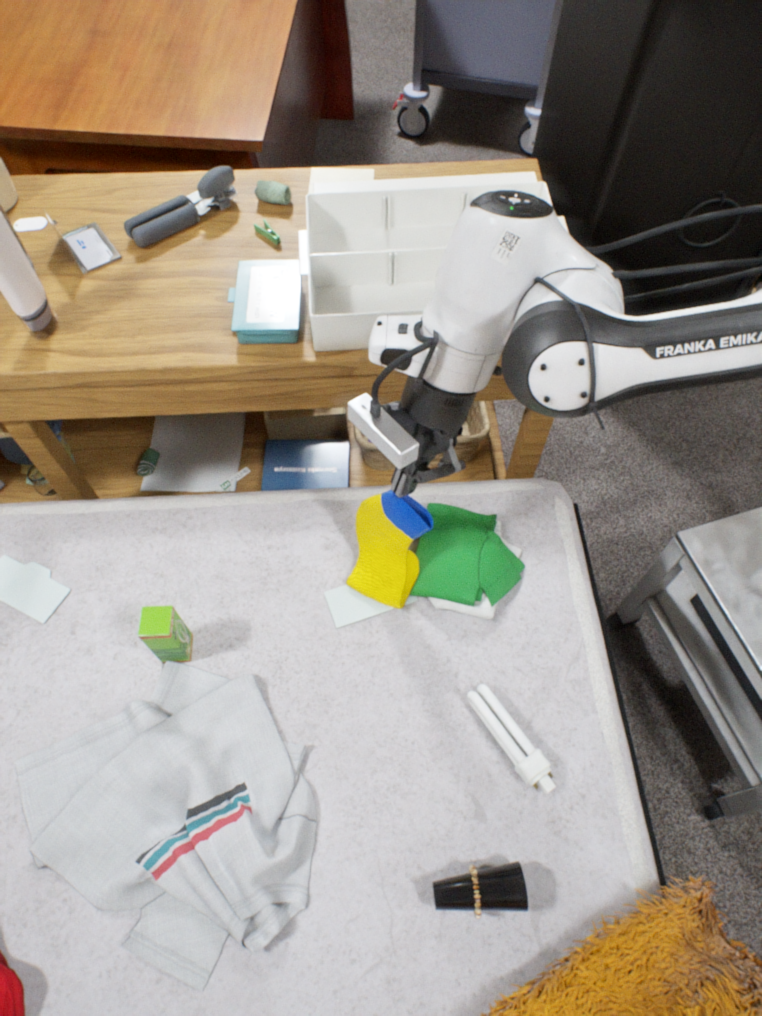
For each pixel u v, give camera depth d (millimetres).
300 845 803
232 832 793
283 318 960
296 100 1866
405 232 1090
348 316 919
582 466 1760
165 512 1030
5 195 1100
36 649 927
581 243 1601
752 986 716
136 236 1052
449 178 1053
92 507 1039
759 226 1486
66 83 1251
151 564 988
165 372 968
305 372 983
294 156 1883
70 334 991
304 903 774
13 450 1348
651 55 1242
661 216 1454
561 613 949
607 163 1430
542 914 775
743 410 1844
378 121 2485
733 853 1328
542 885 789
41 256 1070
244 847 778
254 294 983
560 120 1487
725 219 1445
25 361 966
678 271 645
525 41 2106
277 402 1044
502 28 2093
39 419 1050
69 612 953
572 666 912
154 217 1076
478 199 610
